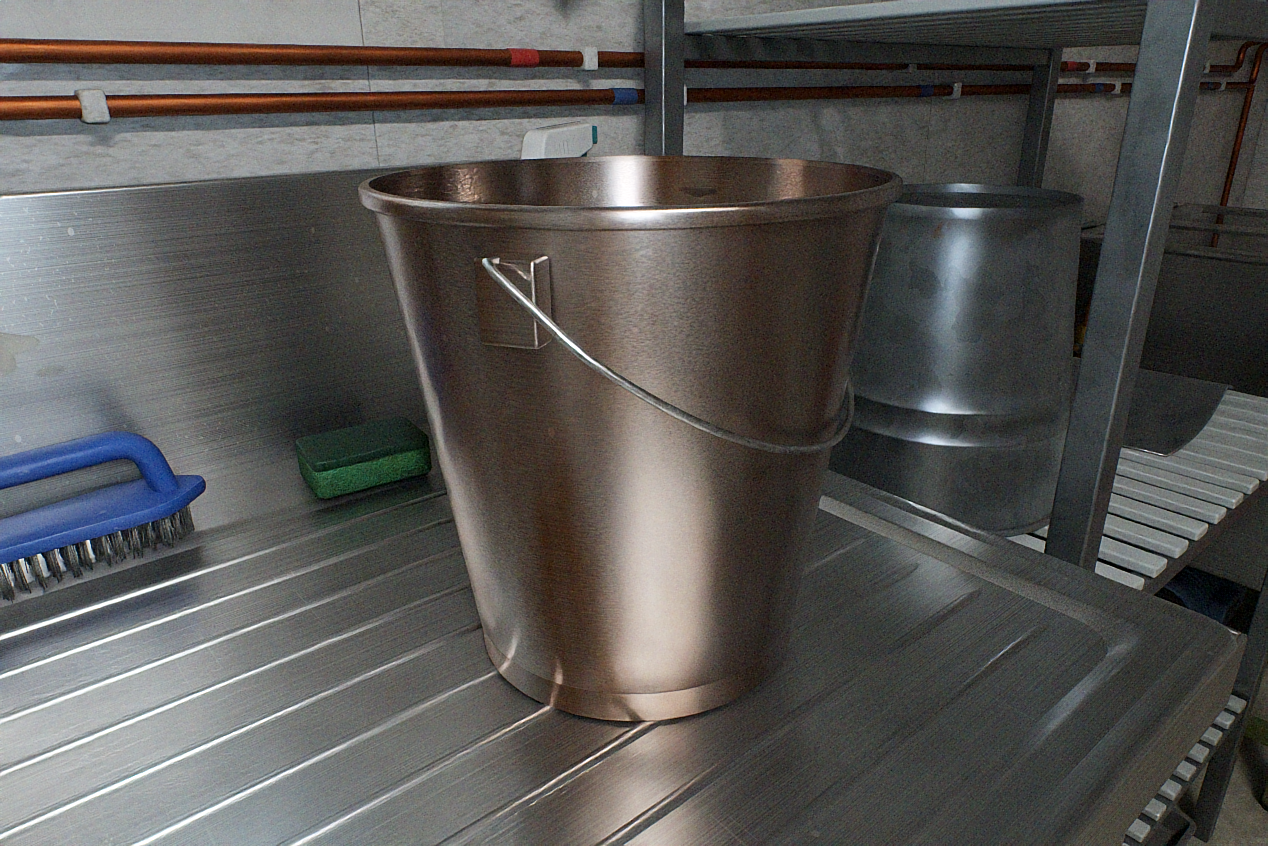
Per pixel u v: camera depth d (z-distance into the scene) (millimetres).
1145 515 882
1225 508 892
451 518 645
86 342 619
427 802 389
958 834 361
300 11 659
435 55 729
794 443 386
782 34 891
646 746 421
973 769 404
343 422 765
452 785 399
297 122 691
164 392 662
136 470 665
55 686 469
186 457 686
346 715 445
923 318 797
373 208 359
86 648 501
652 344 333
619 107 890
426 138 765
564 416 352
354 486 676
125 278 624
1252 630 1297
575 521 378
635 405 346
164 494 597
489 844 367
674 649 414
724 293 328
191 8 613
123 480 660
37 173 591
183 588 561
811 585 555
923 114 1237
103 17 581
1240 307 1342
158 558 597
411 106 729
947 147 1300
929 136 1262
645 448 356
